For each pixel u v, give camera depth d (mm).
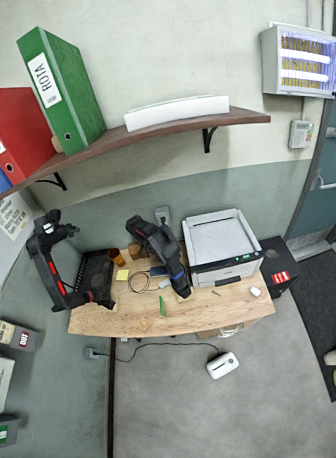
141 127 402
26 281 620
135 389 934
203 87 495
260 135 629
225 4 262
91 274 1024
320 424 393
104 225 973
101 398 765
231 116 342
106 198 838
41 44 190
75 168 699
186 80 477
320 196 981
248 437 510
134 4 266
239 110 406
